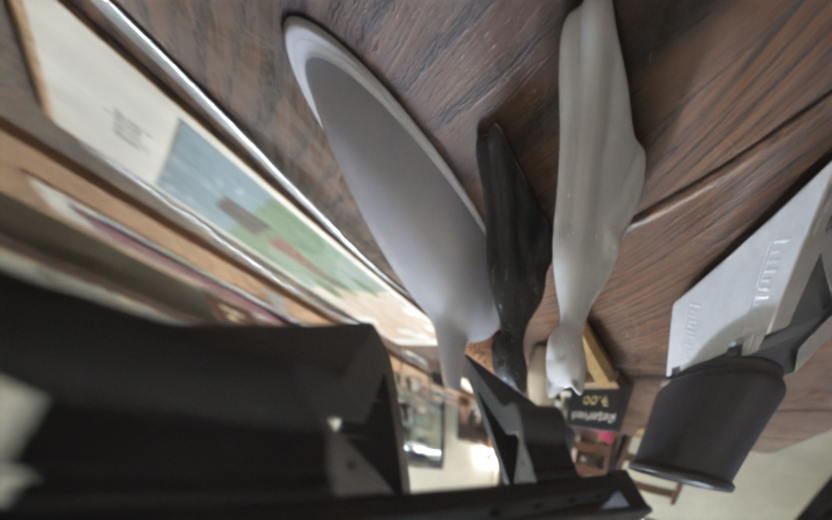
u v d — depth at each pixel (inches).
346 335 2.76
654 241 5.93
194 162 10.42
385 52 5.36
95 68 9.04
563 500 2.77
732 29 4.01
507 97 4.99
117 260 59.37
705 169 4.88
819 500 64.75
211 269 22.47
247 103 7.59
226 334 2.03
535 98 4.86
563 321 5.27
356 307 15.81
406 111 5.84
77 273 49.61
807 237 4.68
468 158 5.92
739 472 72.52
